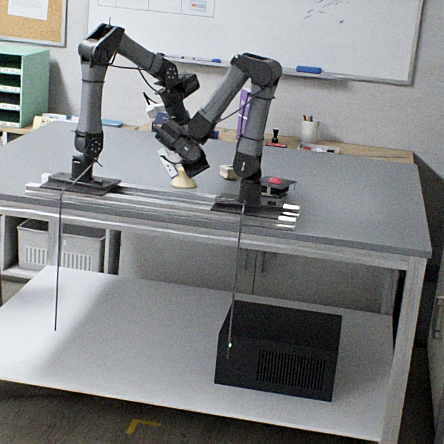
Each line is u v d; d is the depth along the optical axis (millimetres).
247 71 2461
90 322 3292
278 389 2884
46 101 4298
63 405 3176
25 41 4304
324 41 4061
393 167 3410
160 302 3533
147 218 2563
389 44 4014
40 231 4167
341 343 3311
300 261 3891
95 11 4211
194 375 2961
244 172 2549
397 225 2661
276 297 3953
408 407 3390
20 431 2987
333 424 2732
